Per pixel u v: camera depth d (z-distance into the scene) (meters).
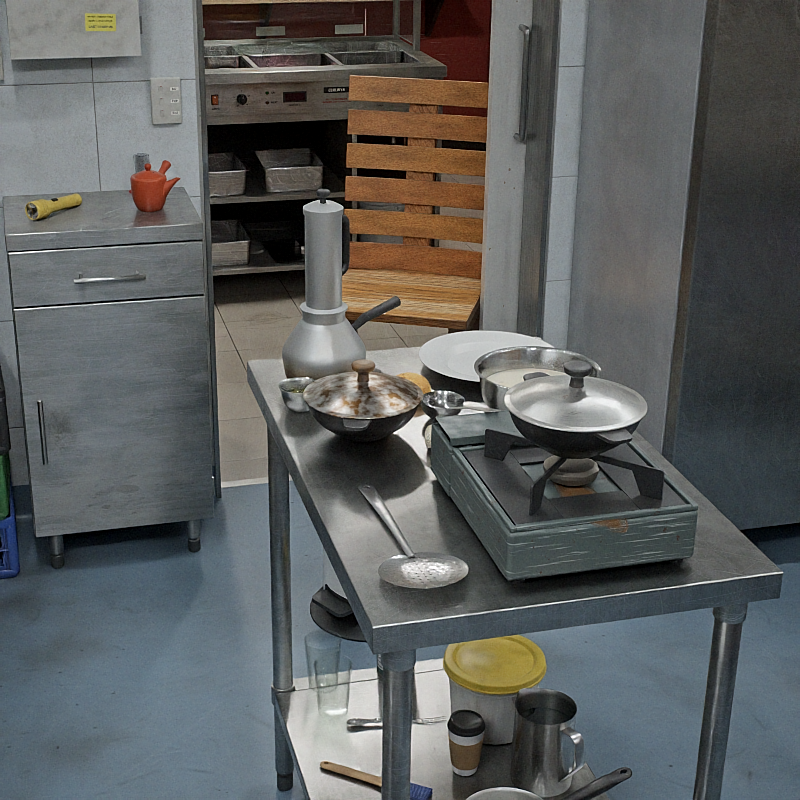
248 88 5.197
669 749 2.935
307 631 3.334
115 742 2.931
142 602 3.444
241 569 3.599
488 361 2.276
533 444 1.888
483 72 7.760
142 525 3.547
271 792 2.790
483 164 4.269
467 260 4.356
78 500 3.475
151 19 3.425
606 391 1.818
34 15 3.237
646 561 1.811
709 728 1.936
